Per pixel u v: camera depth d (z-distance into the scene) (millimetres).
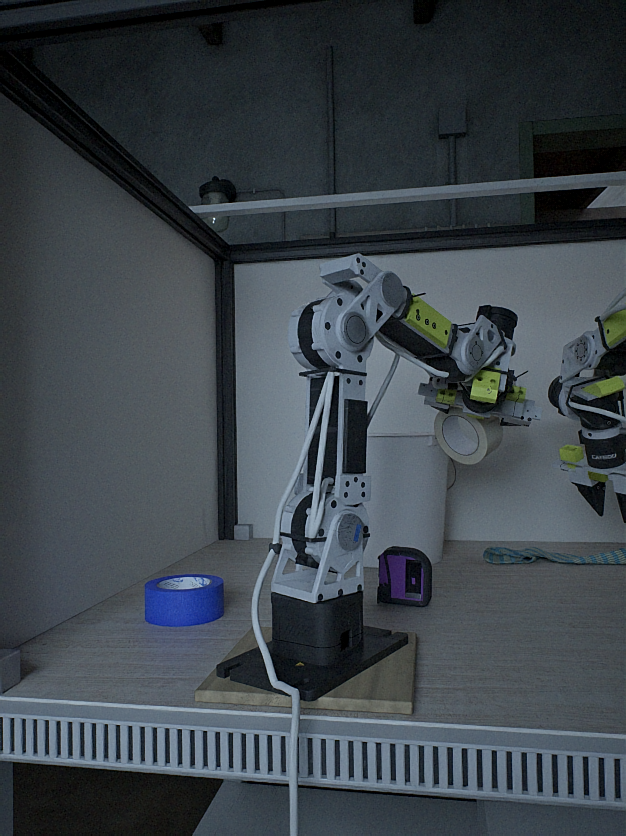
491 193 1321
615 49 2086
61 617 940
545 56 2117
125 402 1153
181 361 1419
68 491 965
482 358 906
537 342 1553
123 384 1146
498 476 1563
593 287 1534
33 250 891
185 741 612
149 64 2312
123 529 1135
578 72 2101
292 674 667
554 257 1550
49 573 913
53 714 640
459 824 1418
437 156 2161
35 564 881
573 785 553
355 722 612
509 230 1531
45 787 2029
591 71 2096
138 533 1193
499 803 1048
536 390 1552
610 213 5015
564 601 1012
